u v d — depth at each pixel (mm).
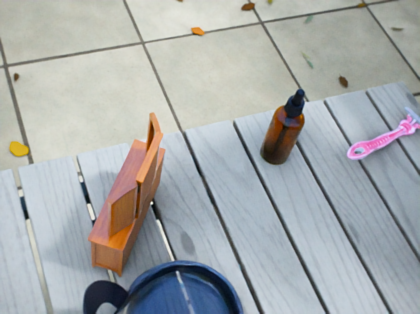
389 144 747
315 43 1885
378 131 757
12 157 1485
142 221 618
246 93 1721
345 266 640
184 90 1693
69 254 602
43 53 1695
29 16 1770
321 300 620
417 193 710
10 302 566
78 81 1656
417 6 2067
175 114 1641
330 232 662
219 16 1890
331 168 712
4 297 567
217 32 1849
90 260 601
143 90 1671
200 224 643
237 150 707
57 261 596
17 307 564
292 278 623
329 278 629
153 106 1644
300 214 669
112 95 1645
